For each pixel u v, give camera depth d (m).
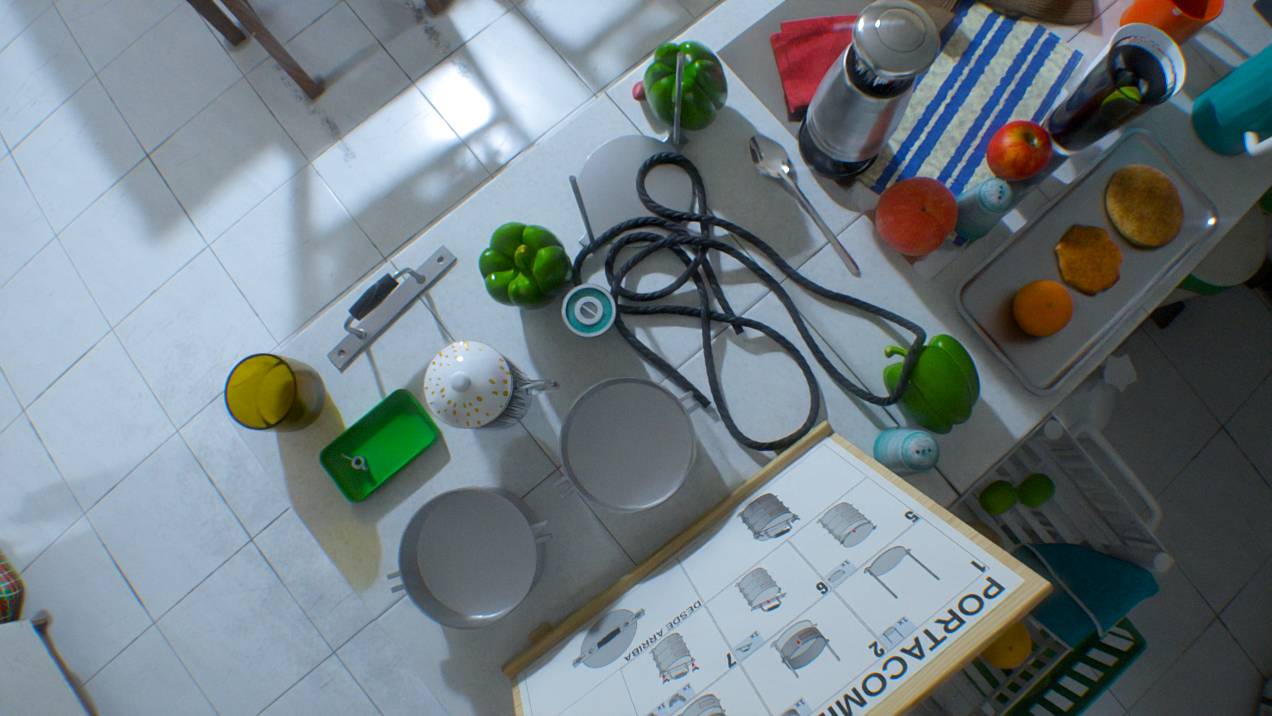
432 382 0.654
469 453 0.770
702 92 0.736
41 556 1.639
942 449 0.771
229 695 1.597
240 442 1.681
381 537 0.758
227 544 1.647
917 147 0.814
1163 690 1.596
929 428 0.723
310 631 1.620
